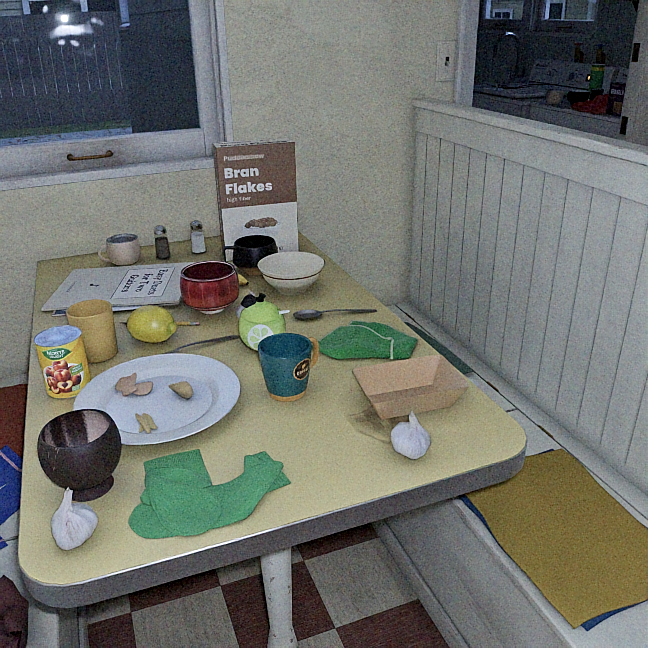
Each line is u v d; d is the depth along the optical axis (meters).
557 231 1.378
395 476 0.862
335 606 1.556
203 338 1.238
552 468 1.336
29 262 1.650
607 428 1.337
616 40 3.436
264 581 1.133
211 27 1.596
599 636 0.972
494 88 3.484
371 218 1.973
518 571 1.095
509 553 1.124
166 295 1.385
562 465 1.342
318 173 1.847
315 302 1.382
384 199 1.962
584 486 1.280
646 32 2.222
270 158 1.538
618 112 2.700
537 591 1.055
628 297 1.219
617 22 3.405
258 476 0.842
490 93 3.408
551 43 3.912
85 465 0.780
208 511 0.799
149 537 0.764
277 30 1.638
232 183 1.538
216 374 1.081
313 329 1.265
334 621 1.517
